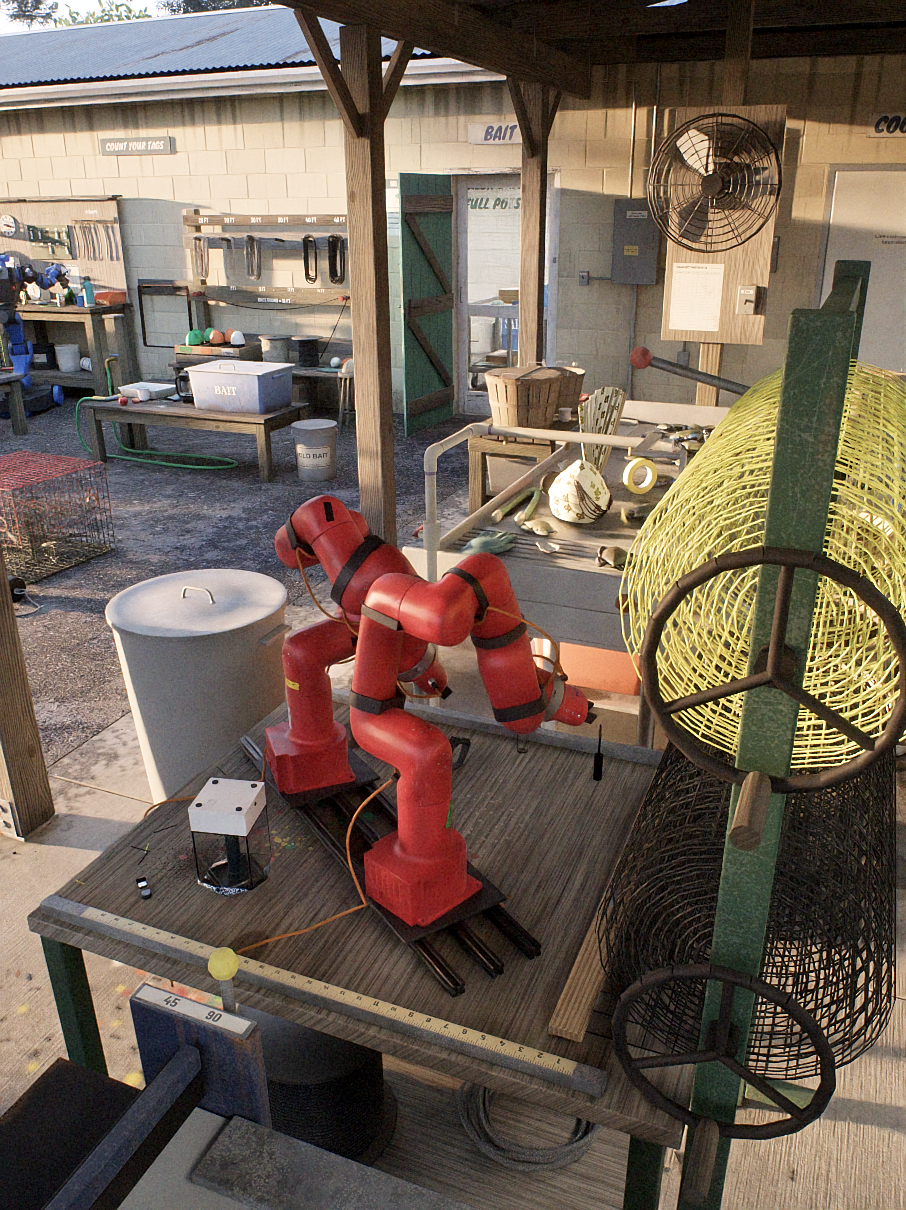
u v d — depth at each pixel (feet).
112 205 29.691
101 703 12.368
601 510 9.928
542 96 20.416
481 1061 4.001
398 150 26.151
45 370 31.637
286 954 4.579
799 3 17.821
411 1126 5.865
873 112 21.692
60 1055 7.235
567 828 5.495
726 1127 3.440
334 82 13.218
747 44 12.448
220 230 29.066
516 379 17.902
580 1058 4.012
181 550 17.766
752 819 2.664
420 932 4.582
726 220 13.264
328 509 4.985
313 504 4.997
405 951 4.597
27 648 13.898
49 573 16.704
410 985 4.396
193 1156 3.378
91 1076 3.692
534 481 11.492
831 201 22.707
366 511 16.381
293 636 5.497
